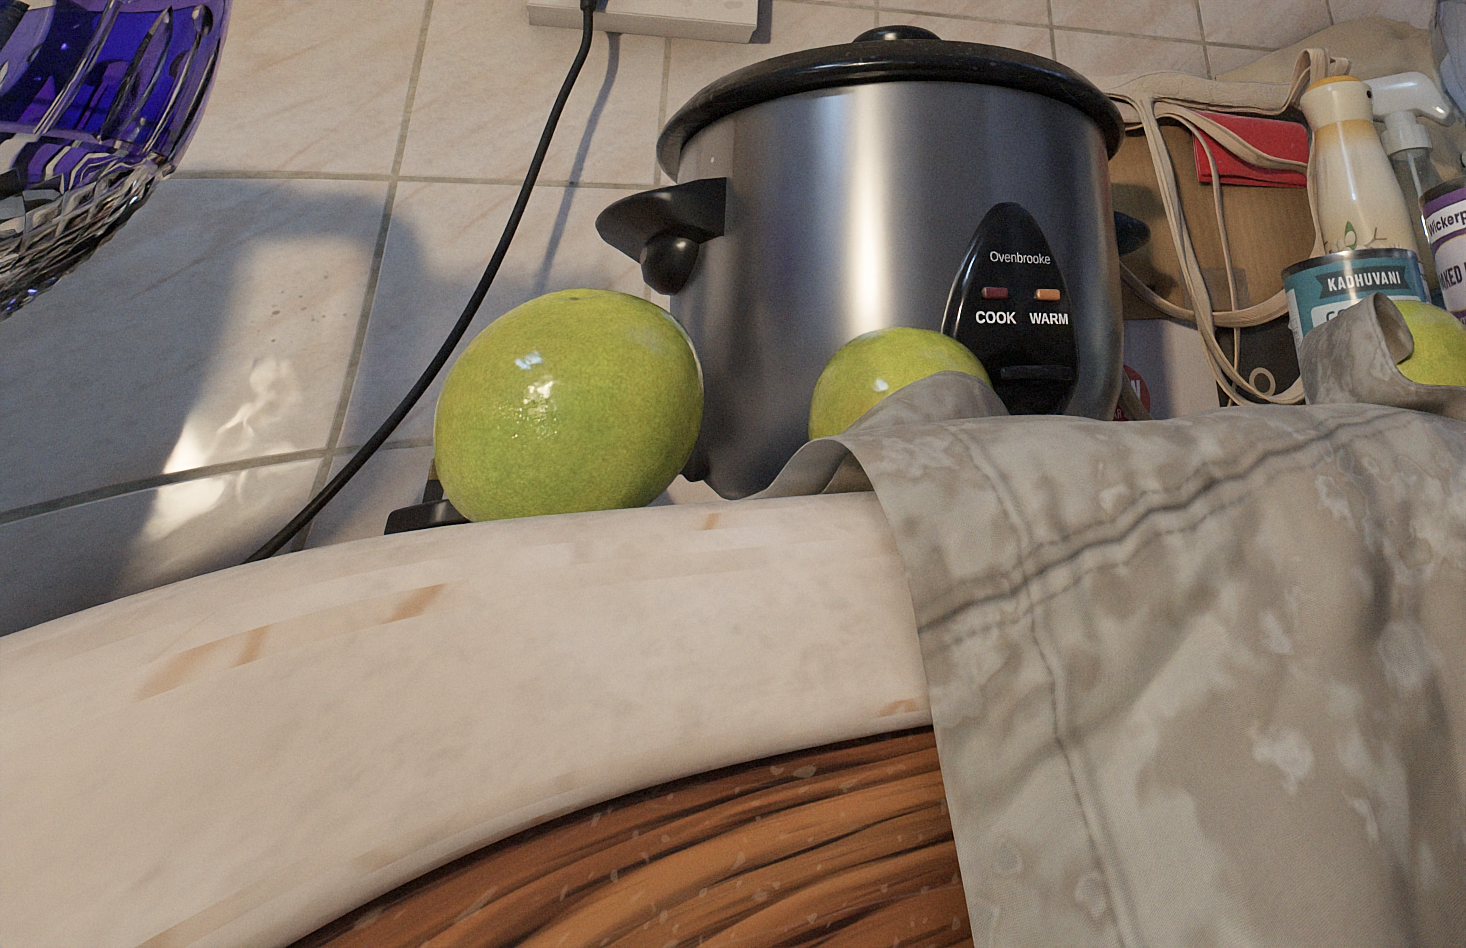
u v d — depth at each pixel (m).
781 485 0.234
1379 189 0.666
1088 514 0.211
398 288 0.623
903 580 0.196
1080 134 0.508
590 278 0.666
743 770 0.183
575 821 0.173
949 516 0.201
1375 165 0.677
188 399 0.572
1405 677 0.214
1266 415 0.246
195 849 0.156
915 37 0.569
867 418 0.330
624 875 0.173
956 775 0.186
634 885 0.173
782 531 0.193
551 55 0.719
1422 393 0.352
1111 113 0.530
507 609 0.172
